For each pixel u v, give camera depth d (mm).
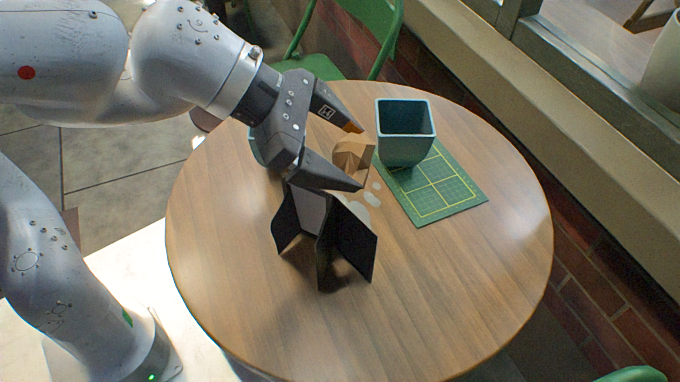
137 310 622
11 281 427
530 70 861
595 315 883
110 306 523
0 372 634
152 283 732
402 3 1003
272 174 722
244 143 767
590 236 833
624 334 826
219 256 622
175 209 674
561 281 950
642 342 791
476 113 1050
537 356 1122
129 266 752
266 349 539
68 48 307
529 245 641
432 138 656
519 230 658
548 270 615
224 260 618
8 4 289
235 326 557
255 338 547
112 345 543
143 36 367
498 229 658
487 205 687
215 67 387
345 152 481
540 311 1053
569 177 771
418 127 741
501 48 909
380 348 542
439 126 803
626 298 796
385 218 669
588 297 887
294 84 457
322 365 528
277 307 574
